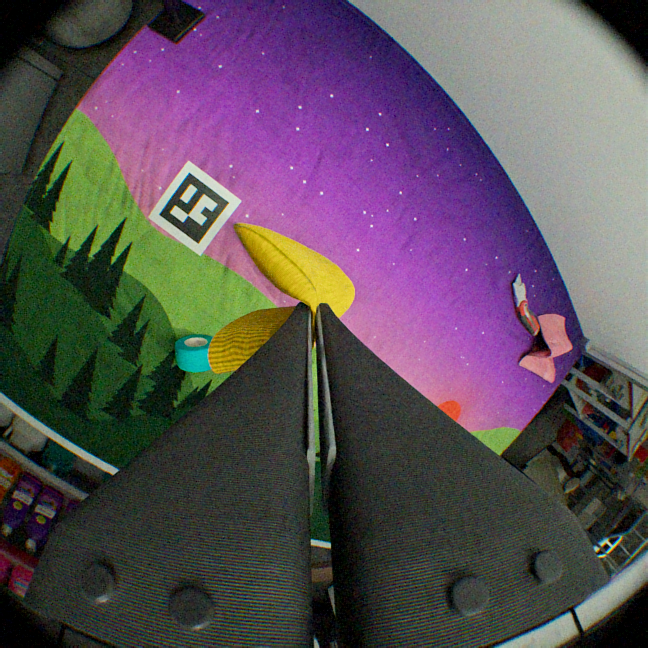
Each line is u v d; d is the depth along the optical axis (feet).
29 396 1.228
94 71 2.125
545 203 1.339
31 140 2.148
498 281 1.658
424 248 1.470
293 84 1.042
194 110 0.994
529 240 1.607
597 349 2.017
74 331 1.197
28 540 1.633
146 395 1.415
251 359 0.217
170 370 1.399
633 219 0.845
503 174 1.406
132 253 1.157
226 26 0.854
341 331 0.275
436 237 1.462
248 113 1.055
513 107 0.945
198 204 1.157
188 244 1.210
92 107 0.848
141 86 0.881
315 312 0.315
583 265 1.458
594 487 10.866
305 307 0.339
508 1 0.479
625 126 0.556
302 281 0.338
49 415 1.303
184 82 0.929
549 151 1.002
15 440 2.359
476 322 1.728
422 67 1.099
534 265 1.688
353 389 0.185
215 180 1.137
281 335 0.260
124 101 0.887
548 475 5.136
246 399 0.169
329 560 6.746
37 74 1.566
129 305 1.235
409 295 1.550
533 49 0.601
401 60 1.070
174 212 1.143
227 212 1.201
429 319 1.635
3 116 1.471
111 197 1.040
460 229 1.475
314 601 8.008
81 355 1.248
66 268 1.085
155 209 1.116
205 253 1.243
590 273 1.448
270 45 0.941
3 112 1.437
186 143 1.044
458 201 1.413
